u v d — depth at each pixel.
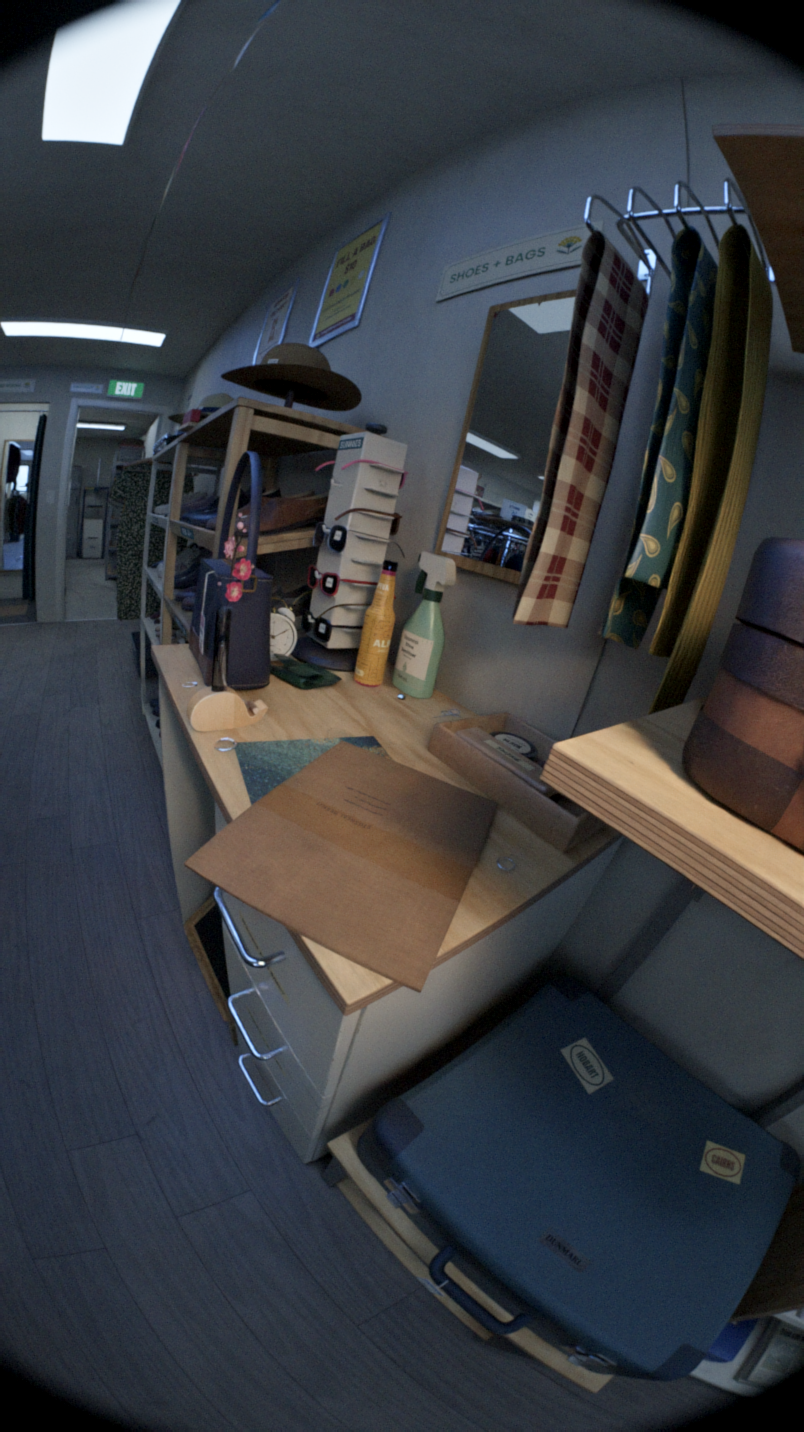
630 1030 0.481
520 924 0.419
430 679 0.771
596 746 0.206
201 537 0.884
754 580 0.153
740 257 0.212
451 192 0.590
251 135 0.453
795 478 0.336
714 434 0.309
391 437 0.894
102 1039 0.731
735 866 0.132
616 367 0.386
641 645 0.542
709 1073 0.443
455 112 0.376
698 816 0.158
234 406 0.673
